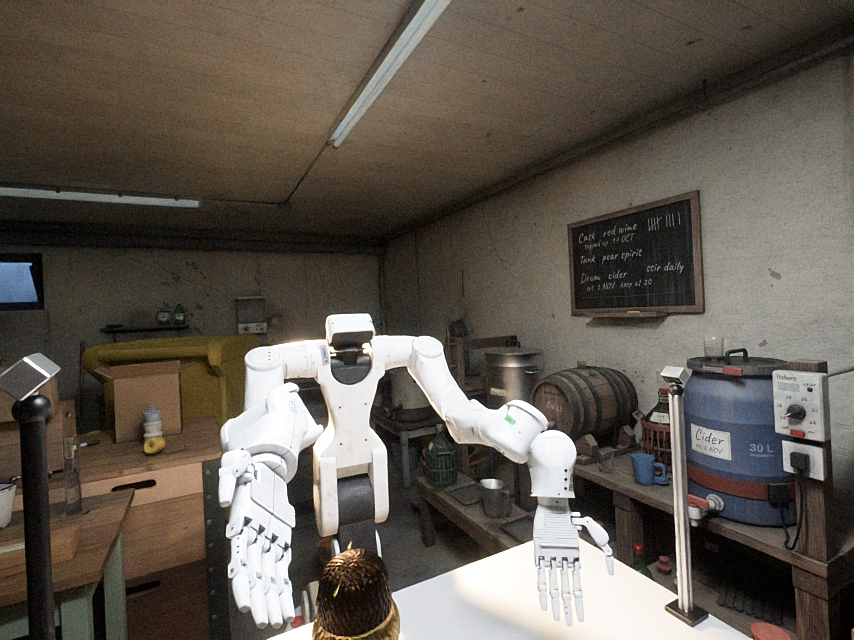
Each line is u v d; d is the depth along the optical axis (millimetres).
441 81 1625
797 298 1517
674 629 862
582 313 2349
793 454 1104
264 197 3075
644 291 2022
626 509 1607
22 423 385
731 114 1679
